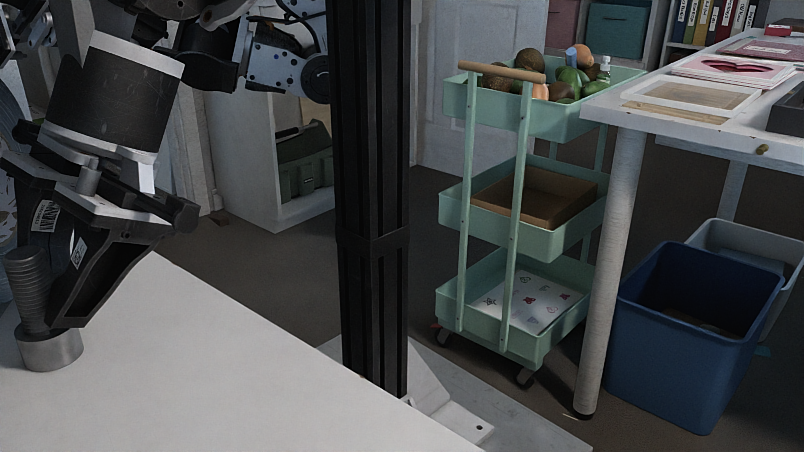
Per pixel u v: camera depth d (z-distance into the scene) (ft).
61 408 1.029
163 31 2.327
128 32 1.159
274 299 6.734
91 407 1.031
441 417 2.969
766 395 5.426
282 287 6.949
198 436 0.975
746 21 10.344
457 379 3.260
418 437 0.975
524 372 5.379
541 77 4.202
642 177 9.867
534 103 4.370
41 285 1.066
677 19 11.023
